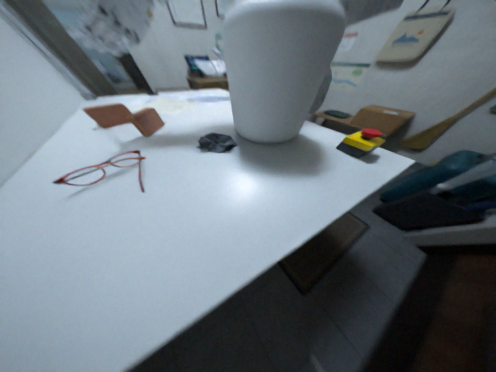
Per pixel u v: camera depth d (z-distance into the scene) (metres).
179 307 0.133
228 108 0.656
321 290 0.638
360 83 1.365
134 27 0.266
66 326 0.123
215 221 0.203
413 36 0.945
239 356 0.494
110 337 0.118
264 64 0.212
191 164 0.310
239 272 0.156
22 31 0.527
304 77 0.230
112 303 0.135
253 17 0.175
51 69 0.594
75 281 0.147
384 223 0.906
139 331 0.121
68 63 2.690
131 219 0.204
